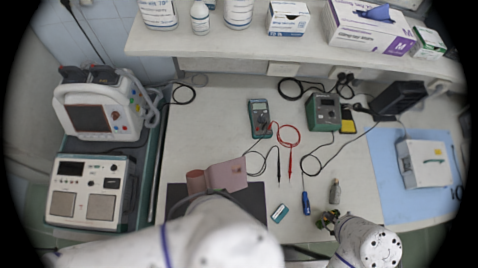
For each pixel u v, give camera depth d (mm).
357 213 770
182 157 812
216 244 180
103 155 771
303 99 963
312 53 490
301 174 819
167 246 209
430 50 487
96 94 707
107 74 719
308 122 897
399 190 815
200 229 212
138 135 857
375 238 388
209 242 181
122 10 665
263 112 874
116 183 734
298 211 761
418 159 797
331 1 495
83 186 722
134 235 227
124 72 698
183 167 797
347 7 476
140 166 848
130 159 790
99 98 708
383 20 488
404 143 840
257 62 820
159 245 209
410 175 793
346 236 472
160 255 201
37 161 964
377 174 837
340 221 550
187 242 211
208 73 985
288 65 803
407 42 466
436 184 756
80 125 774
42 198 1487
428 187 783
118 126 785
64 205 687
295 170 824
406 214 774
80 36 751
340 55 496
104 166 754
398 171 849
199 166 803
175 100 899
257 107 880
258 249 189
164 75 1009
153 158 930
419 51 495
